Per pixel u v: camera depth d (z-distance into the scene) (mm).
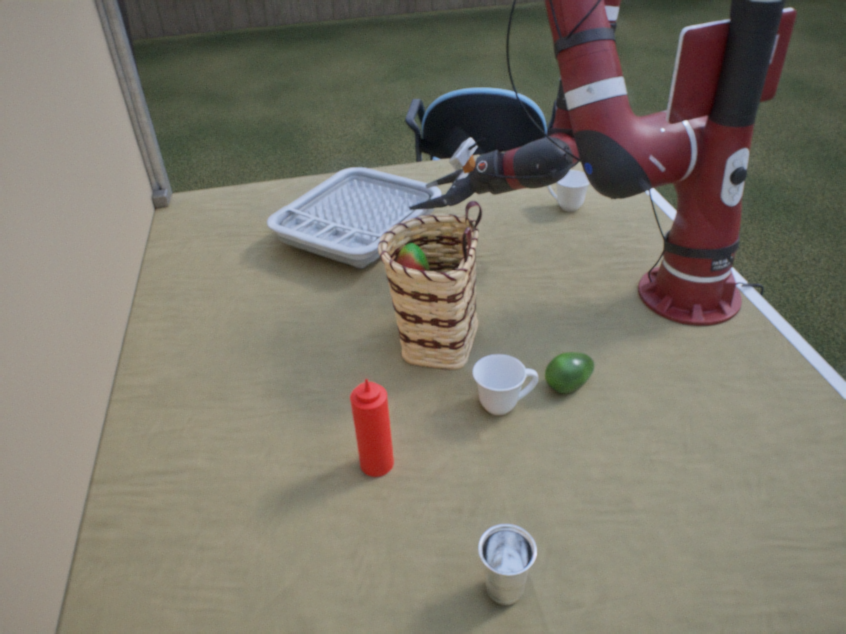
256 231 1722
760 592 910
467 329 1267
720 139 1191
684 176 1265
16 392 904
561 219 1709
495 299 1456
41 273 1044
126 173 1612
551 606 909
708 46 1105
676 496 1040
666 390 1220
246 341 1378
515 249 1608
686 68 1113
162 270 1598
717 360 1277
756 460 1087
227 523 1034
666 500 1035
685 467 1083
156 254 1655
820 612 883
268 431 1181
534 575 946
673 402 1196
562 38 1178
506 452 1123
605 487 1059
